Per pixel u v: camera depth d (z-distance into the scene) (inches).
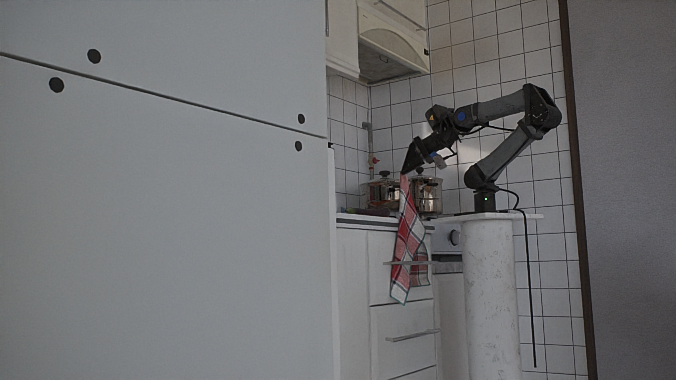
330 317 20.19
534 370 96.25
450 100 108.75
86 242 13.32
